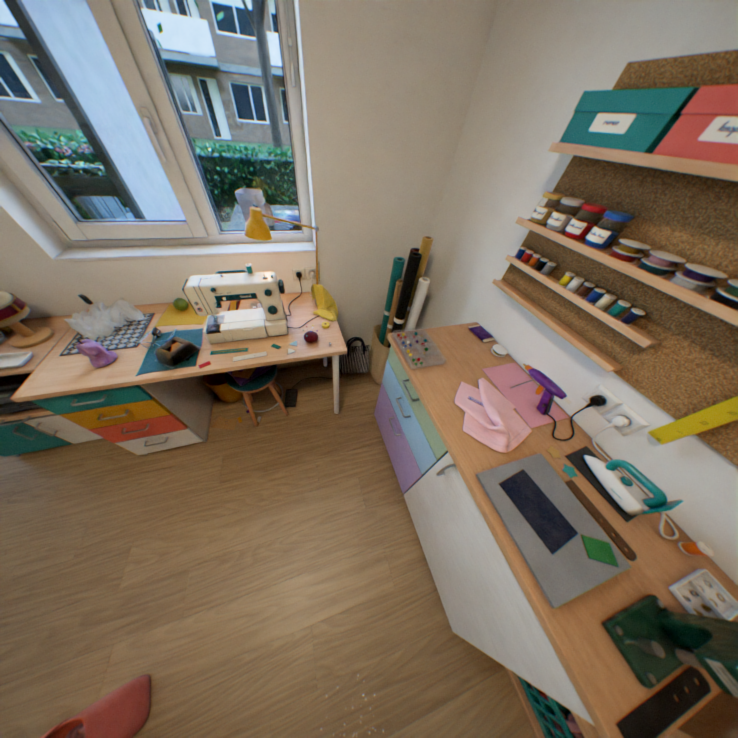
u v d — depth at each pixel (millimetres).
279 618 1044
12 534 1167
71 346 1059
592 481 691
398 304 1425
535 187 848
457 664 993
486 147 1013
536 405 872
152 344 1076
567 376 848
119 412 1100
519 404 869
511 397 889
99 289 1209
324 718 880
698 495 594
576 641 470
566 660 455
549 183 802
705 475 577
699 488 590
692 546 574
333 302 1427
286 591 1104
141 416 1162
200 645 975
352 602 1095
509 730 893
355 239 1376
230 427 1637
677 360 581
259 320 1163
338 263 1460
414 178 1221
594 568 544
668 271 540
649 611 496
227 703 886
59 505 1262
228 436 1592
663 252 554
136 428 1221
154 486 1357
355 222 1305
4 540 1150
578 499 656
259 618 1039
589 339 752
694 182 515
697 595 527
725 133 416
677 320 570
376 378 1955
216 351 1110
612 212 602
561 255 790
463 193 1181
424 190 1278
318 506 1351
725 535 563
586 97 582
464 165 1145
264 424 1672
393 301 1505
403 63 912
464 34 898
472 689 952
